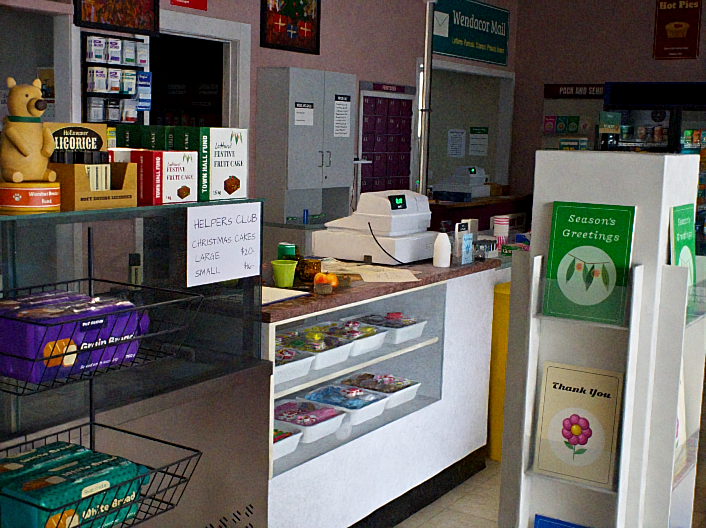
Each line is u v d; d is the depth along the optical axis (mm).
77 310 1755
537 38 9653
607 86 8651
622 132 8676
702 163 8320
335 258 4182
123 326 1828
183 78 7967
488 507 3970
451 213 8344
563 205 1460
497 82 9934
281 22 6493
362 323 3859
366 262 4054
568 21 9463
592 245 1435
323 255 4173
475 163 10163
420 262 4091
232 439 2785
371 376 4065
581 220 1445
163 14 5572
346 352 3498
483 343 4291
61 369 1715
